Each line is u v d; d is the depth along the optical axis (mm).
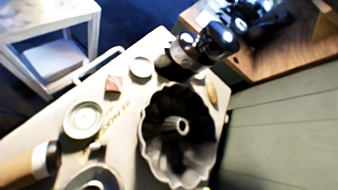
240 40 904
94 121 354
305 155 359
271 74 641
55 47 956
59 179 282
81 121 342
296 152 379
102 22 1561
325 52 503
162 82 523
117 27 1621
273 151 425
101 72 438
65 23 528
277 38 830
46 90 847
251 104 641
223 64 770
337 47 480
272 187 364
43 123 316
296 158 369
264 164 418
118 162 339
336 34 523
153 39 623
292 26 798
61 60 930
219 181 490
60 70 895
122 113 402
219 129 527
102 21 1568
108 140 353
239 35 940
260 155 446
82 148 323
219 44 336
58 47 965
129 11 1865
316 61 514
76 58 981
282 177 362
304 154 362
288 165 372
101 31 1490
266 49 836
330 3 565
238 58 766
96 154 329
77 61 974
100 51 1361
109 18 1639
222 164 528
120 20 1702
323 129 369
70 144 317
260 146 467
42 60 879
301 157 363
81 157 314
